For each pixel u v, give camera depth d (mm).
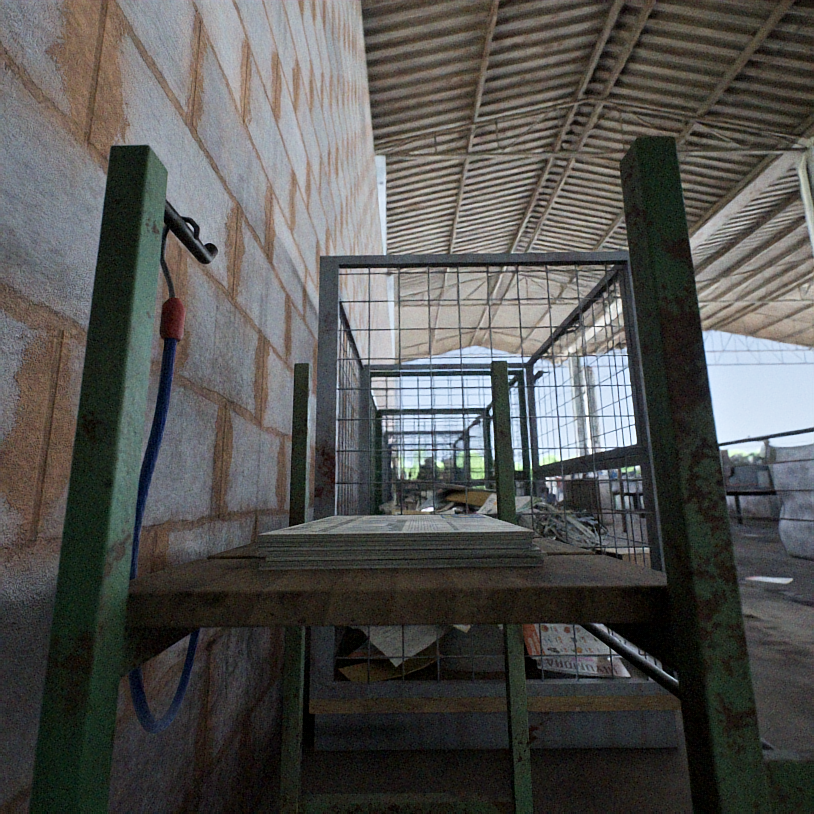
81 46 401
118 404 244
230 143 747
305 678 1237
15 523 327
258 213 888
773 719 1115
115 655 236
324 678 970
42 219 355
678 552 235
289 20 1158
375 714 1011
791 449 3815
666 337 248
